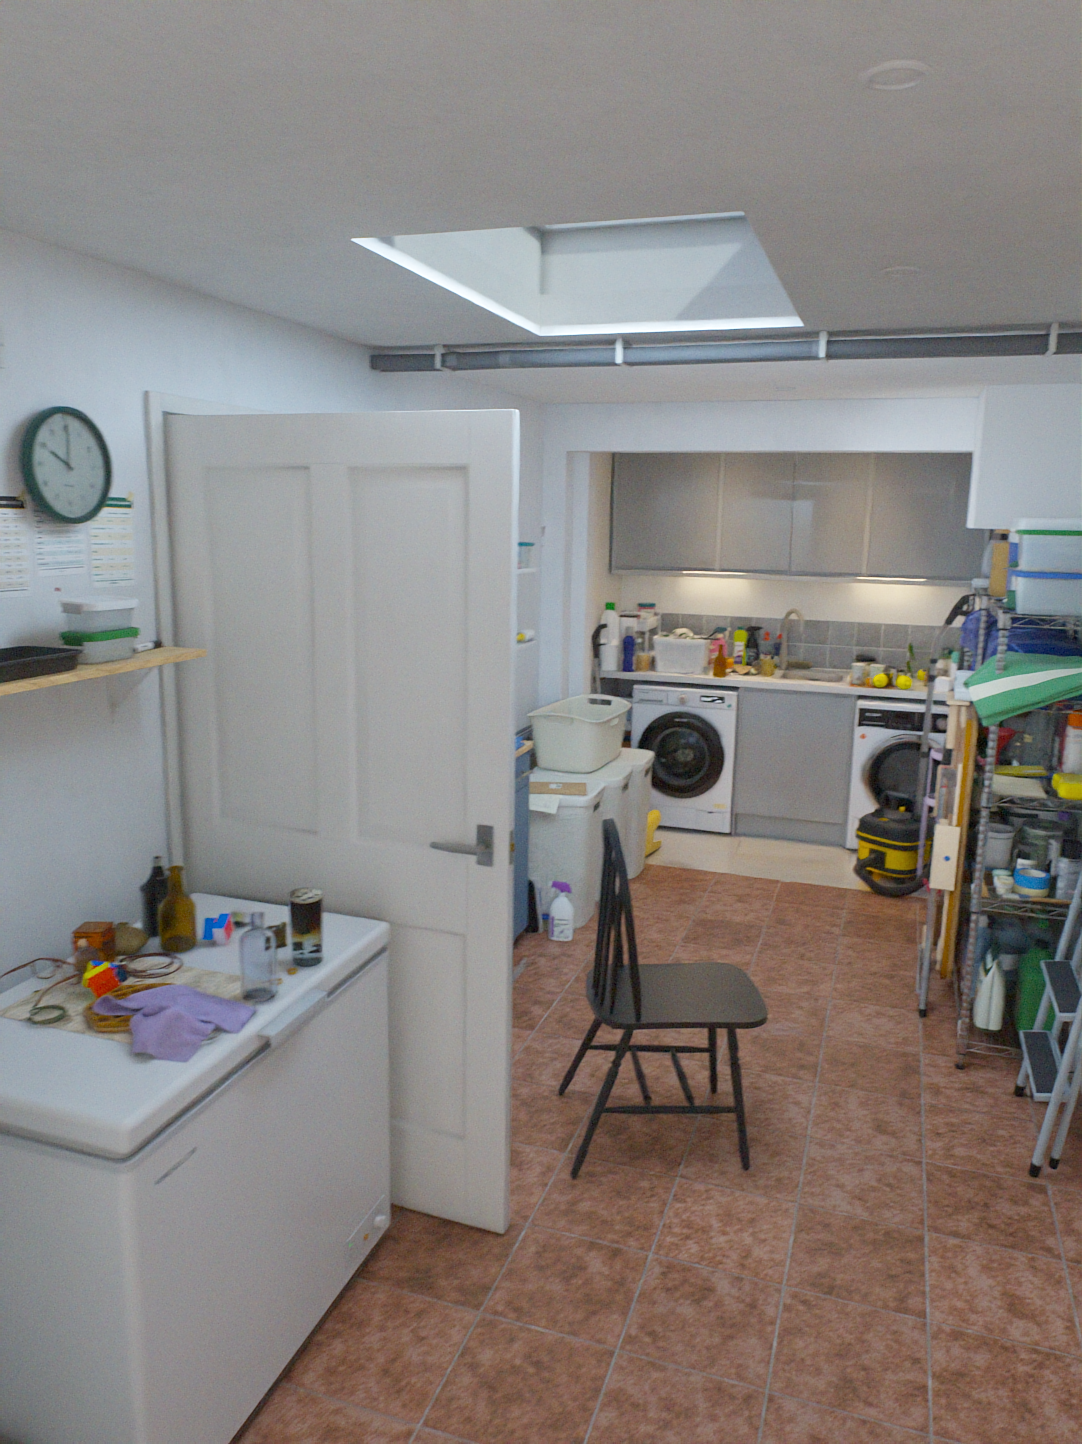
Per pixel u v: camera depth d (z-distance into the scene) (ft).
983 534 18.492
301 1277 7.344
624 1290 8.184
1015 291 8.279
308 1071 7.213
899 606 20.295
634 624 20.262
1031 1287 8.298
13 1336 5.987
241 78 4.462
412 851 8.432
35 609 7.483
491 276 9.413
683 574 20.312
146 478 8.465
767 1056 11.787
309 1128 7.287
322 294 8.897
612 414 17.031
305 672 8.532
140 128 5.074
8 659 7.172
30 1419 6.064
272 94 4.628
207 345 9.059
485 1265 8.427
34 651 7.283
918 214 6.252
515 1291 8.152
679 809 20.158
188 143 5.270
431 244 8.231
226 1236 6.419
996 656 11.722
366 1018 7.987
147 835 8.814
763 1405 7.156
